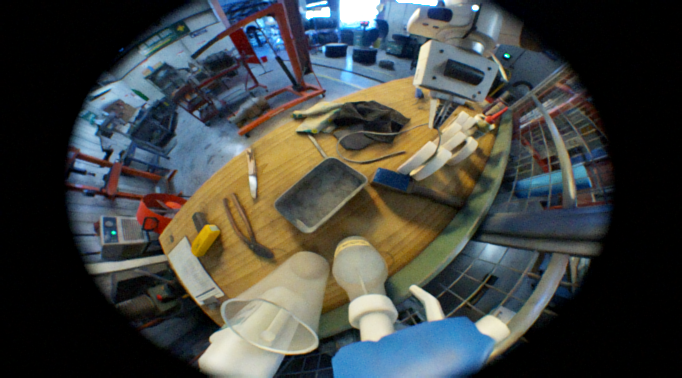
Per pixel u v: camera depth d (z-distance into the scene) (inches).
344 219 11.16
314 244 10.50
